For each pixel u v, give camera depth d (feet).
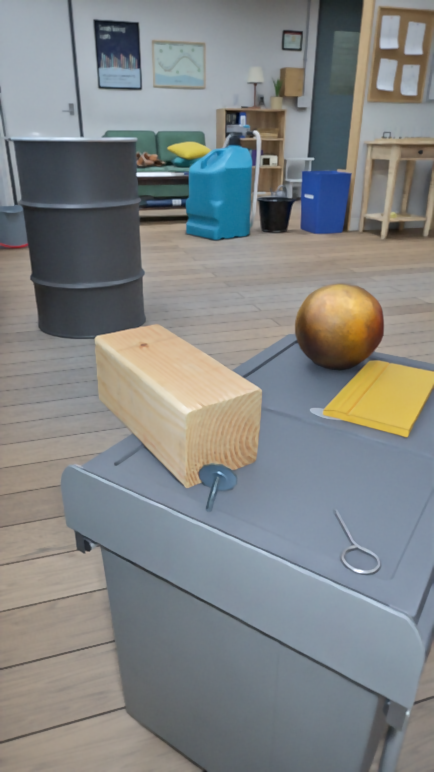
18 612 2.966
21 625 2.887
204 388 1.660
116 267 6.771
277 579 1.340
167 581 1.720
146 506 1.535
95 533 1.743
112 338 2.007
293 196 23.422
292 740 1.672
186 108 20.705
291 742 1.680
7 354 6.465
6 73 18.573
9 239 12.436
